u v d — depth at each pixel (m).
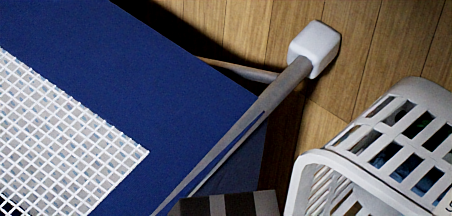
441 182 1.253
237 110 1.345
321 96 1.524
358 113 1.493
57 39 1.409
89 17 1.430
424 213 1.214
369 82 1.436
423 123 1.361
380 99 1.348
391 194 1.228
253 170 1.438
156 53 1.395
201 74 1.376
